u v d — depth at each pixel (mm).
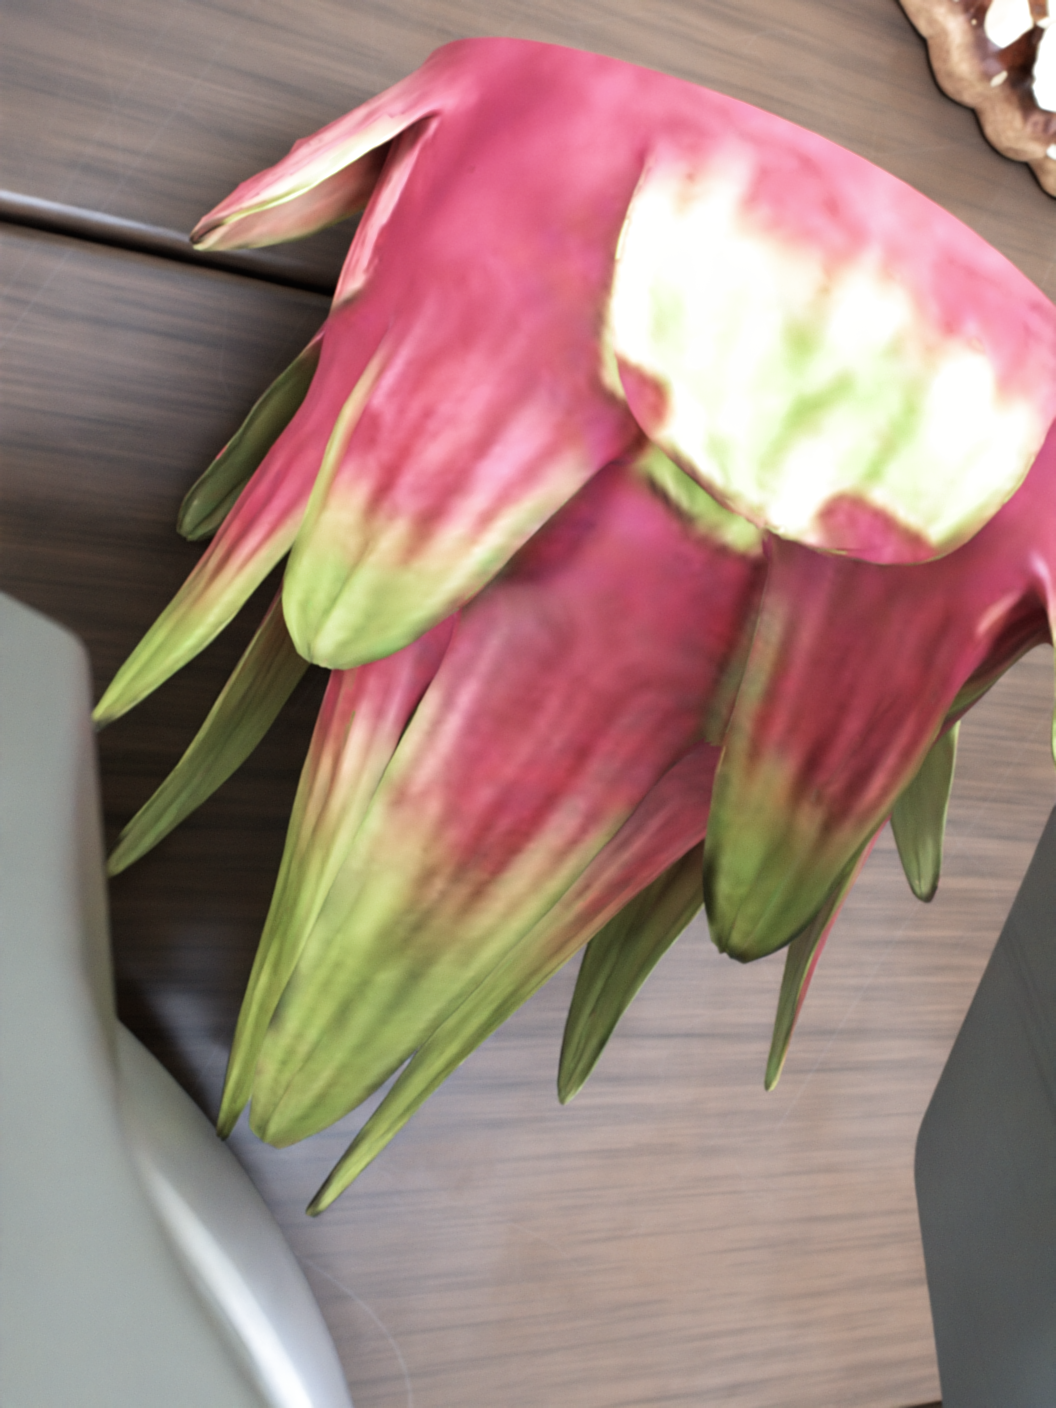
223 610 118
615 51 180
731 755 102
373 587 102
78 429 157
